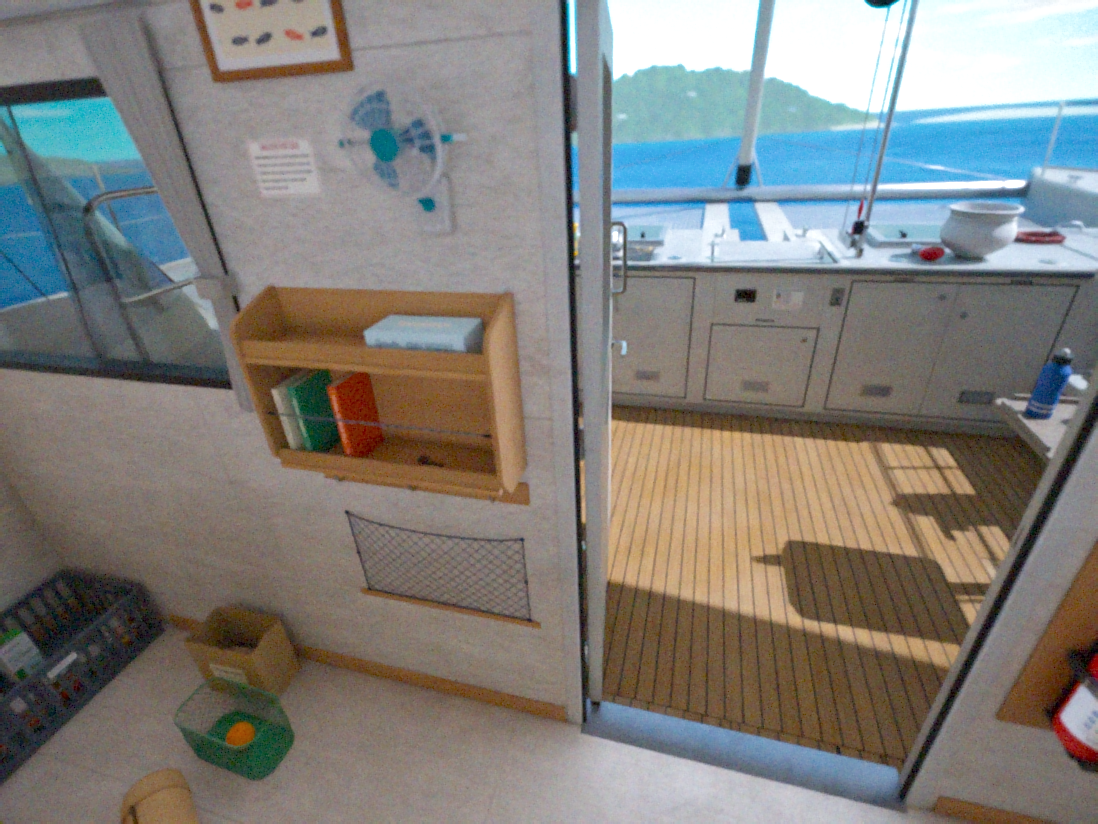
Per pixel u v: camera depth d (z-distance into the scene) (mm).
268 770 1607
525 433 1209
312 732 1706
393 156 838
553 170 921
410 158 895
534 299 1049
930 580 2113
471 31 859
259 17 930
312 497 1515
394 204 1033
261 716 1762
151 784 1446
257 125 1032
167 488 1685
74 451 1726
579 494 1255
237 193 1115
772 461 2880
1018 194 5670
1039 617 1081
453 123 933
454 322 1067
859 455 2888
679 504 2602
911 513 2462
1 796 1584
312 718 1747
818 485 2678
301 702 1798
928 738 1328
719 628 1966
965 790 1370
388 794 1535
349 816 1491
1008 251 2821
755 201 6388
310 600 1768
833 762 1546
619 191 6748
